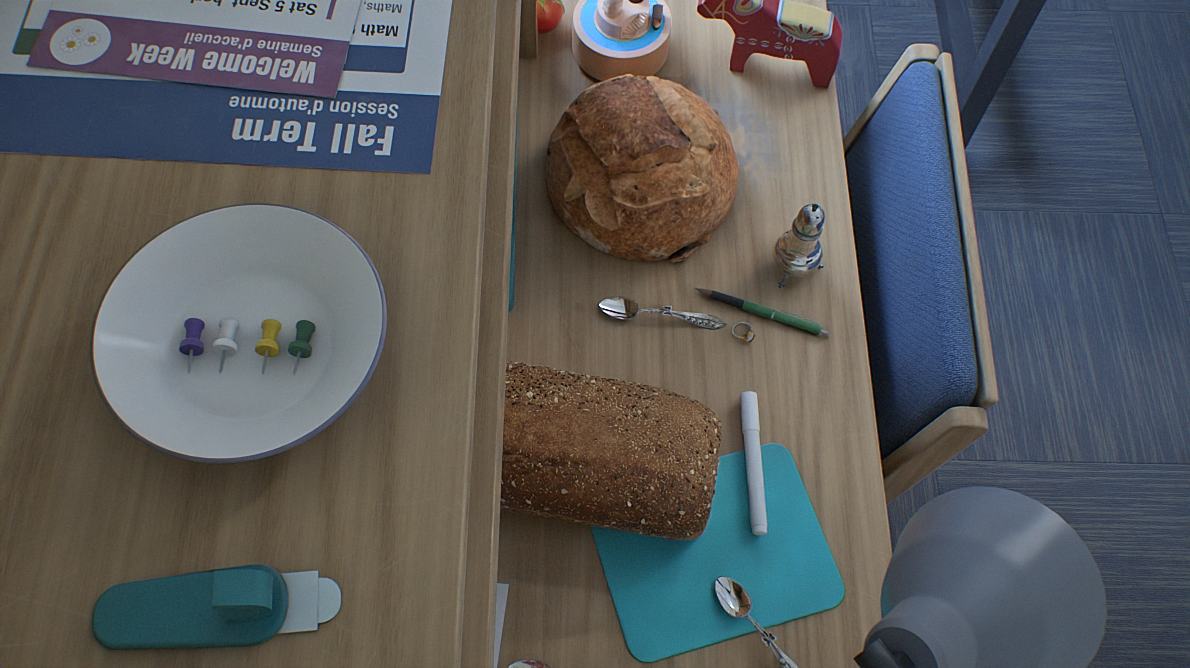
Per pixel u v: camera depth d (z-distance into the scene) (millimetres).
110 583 399
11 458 420
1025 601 630
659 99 1107
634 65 1230
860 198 1295
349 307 434
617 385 1008
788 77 1276
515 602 1001
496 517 642
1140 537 1830
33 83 498
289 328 437
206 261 443
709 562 1019
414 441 426
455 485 418
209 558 404
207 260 443
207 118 491
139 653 388
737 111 1253
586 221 1136
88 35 510
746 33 1218
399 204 474
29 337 442
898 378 1140
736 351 1118
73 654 388
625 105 1100
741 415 1073
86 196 473
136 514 411
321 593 398
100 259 459
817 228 1078
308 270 444
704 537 1029
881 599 686
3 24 513
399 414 431
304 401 421
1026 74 2263
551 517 1030
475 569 607
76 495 414
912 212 1167
